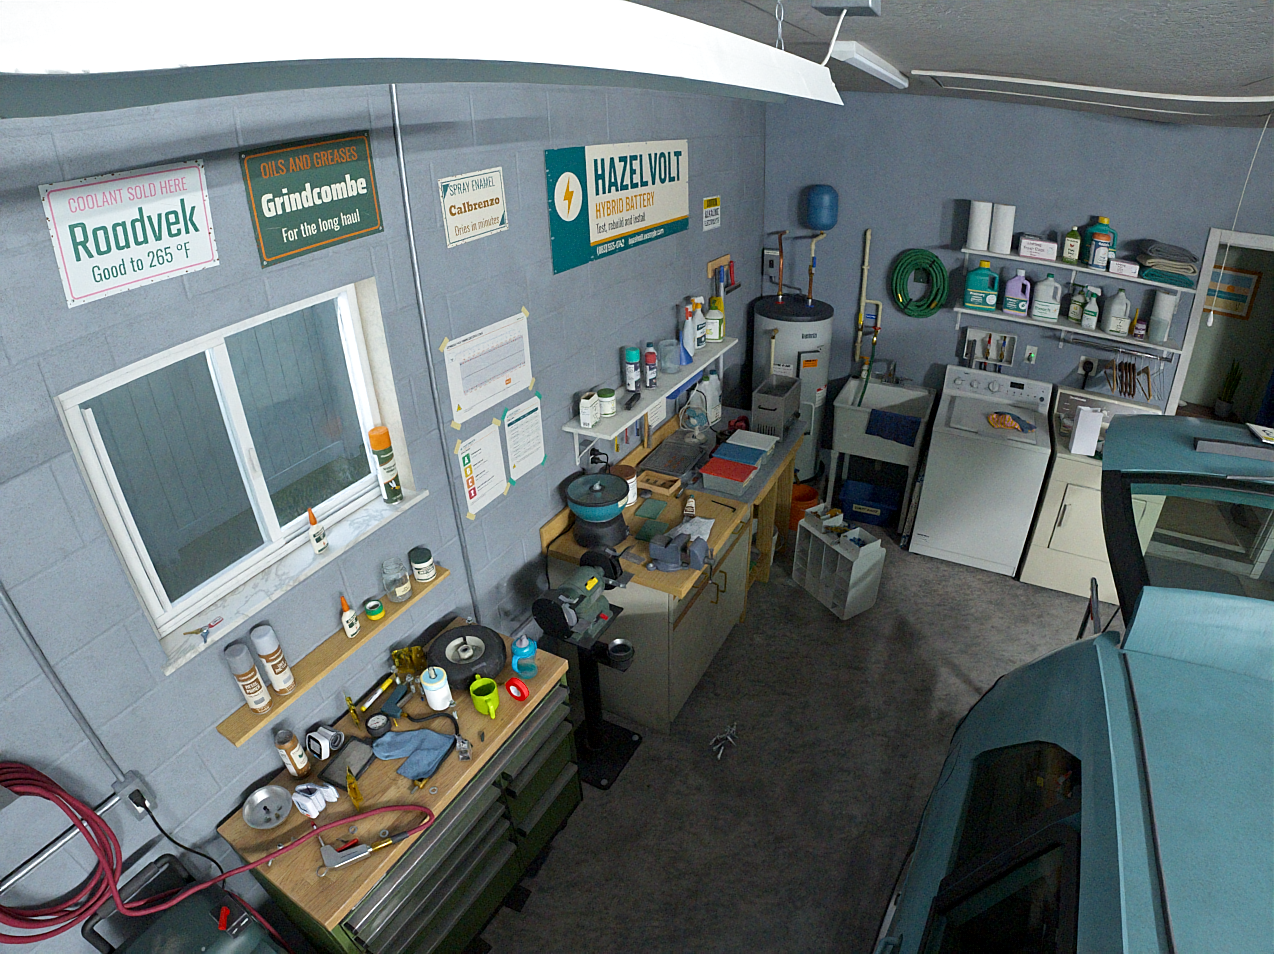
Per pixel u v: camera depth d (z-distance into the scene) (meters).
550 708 2.070
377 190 1.671
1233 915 0.769
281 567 1.742
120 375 1.276
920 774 2.688
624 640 2.535
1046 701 1.395
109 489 1.303
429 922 1.749
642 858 2.447
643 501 3.082
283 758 1.671
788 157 4.076
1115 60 1.298
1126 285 3.357
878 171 3.839
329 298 1.783
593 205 2.575
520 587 2.724
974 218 3.468
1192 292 2.942
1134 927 0.785
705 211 3.509
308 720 1.844
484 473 2.363
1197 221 2.976
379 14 0.255
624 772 2.823
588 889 2.335
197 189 1.235
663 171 3.006
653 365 2.996
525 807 2.130
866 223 4.030
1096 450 3.316
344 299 1.806
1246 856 0.838
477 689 1.967
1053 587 3.642
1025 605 3.599
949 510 3.827
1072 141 3.166
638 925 2.197
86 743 1.226
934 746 2.812
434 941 1.742
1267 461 1.393
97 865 1.261
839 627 3.572
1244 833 0.871
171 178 1.175
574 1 0.382
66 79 0.183
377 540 1.973
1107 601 3.487
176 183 1.189
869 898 2.211
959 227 3.747
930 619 3.571
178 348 1.386
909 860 2.017
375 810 1.630
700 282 3.654
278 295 1.497
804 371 4.133
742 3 1.145
